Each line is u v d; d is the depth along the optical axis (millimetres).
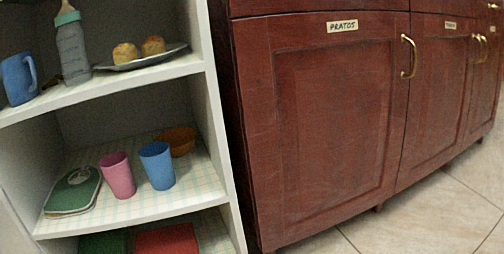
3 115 316
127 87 375
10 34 416
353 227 818
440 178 941
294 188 611
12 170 380
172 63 421
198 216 797
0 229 325
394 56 584
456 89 741
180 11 613
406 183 786
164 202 493
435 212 780
